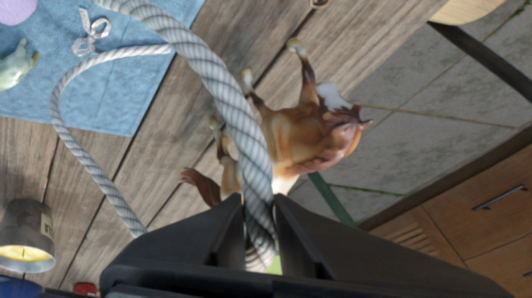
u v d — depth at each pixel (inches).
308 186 63.95
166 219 24.05
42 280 35.56
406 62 43.88
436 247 56.65
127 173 20.72
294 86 14.85
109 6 7.31
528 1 37.17
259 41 13.52
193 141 18.06
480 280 2.16
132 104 16.48
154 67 14.80
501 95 45.77
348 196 64.74
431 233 57.59
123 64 14.87
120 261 2.96
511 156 49.41
